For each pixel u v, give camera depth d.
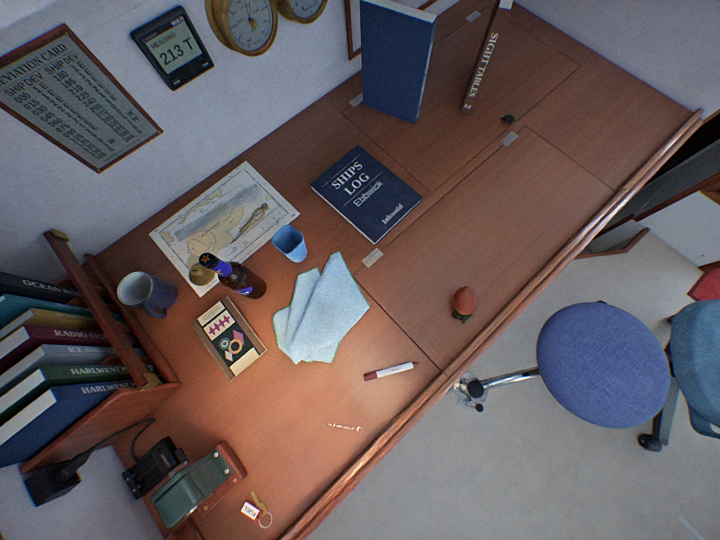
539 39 0.950
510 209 0.772
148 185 0.720
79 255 0.728
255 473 0.606
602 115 0.855
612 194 0.779
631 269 1.587
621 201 0.773
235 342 0.668
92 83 0.510
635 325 0.913
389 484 1.317
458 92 0.892
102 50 0.492
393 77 0.752
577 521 1.262
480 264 0.729
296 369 0.664
